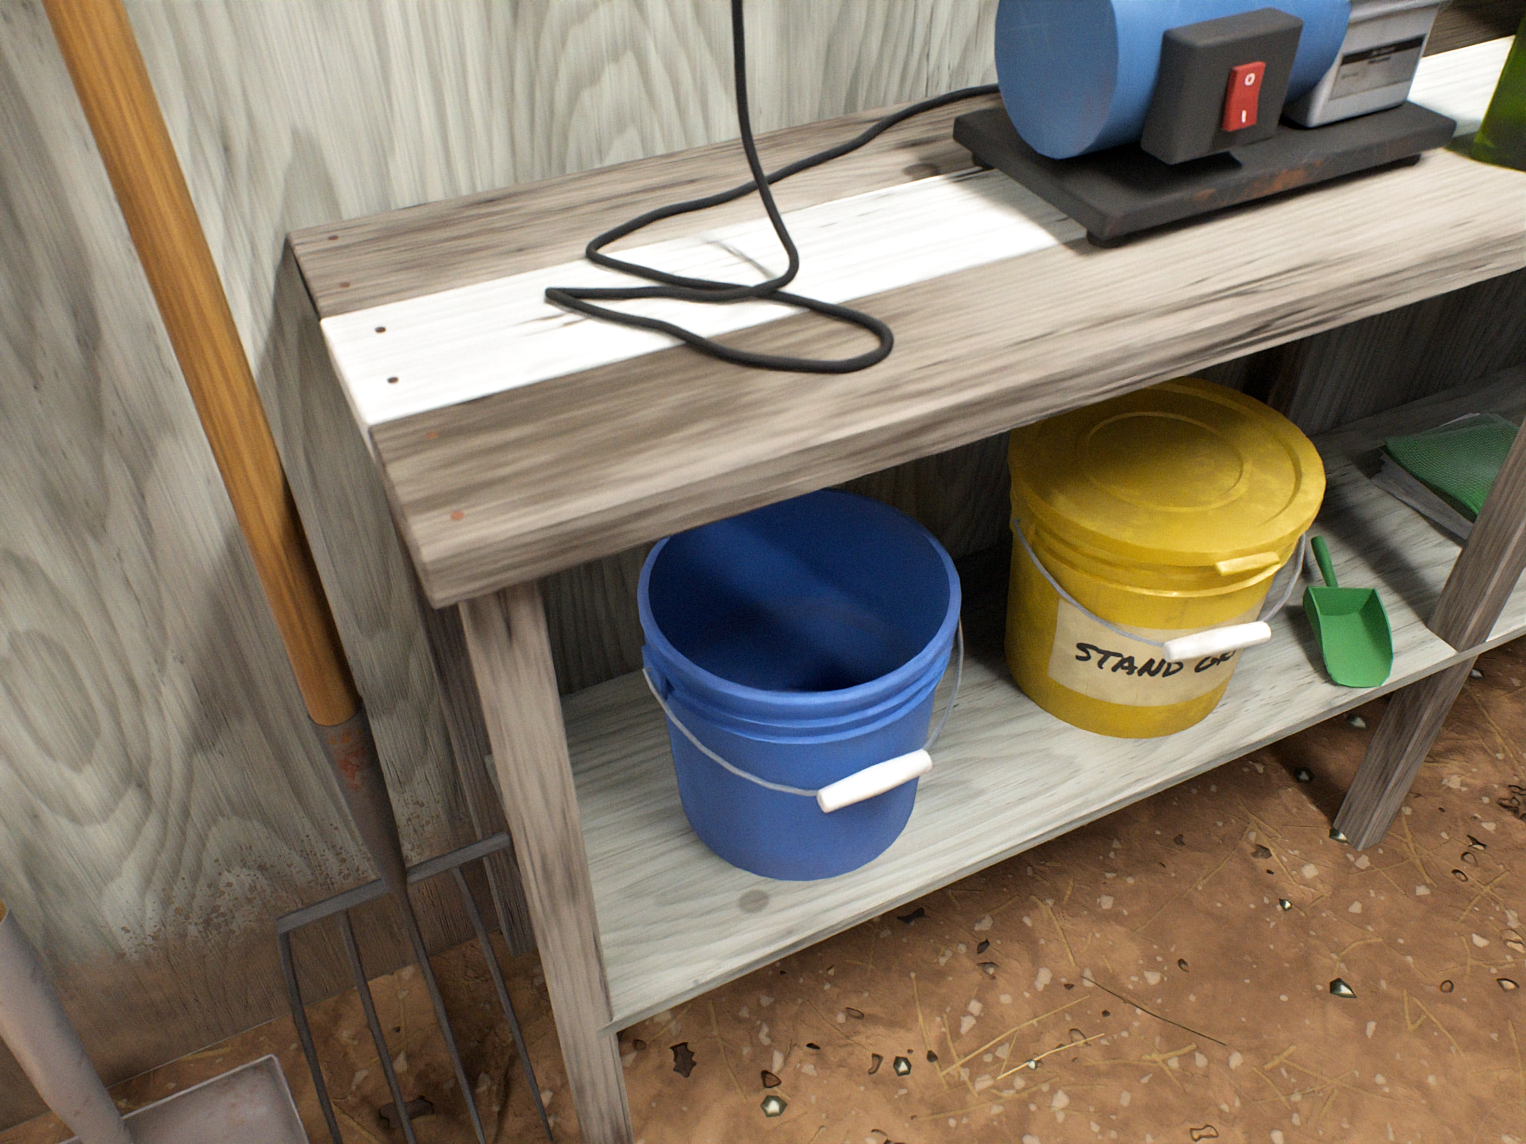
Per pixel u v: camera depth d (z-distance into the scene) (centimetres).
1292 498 99.9
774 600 109.8
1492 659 163.0
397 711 110.3
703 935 98.3
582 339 70.5
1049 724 114.0
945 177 85.4
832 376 67.3
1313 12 75.2
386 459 62.3
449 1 77.4
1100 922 134.8
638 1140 118.3
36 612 89.8
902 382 66.8
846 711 87.2
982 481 126.4
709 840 103.4
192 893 112.7
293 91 76.6
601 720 115.3
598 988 89.8
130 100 64.3
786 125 92.6
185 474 88.4
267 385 87.0
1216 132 74.0
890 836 103.0
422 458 62.4
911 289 74.2
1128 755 111.2
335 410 90.4
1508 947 132.1
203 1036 124.9
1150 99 73.6
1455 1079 121.7
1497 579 114.1
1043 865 140.3
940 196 83.3
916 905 136.6
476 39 79.4
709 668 110.5
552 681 69.2
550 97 83.6
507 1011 116.3
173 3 71.3
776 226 73.7
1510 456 108.8
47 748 97.0
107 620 92.6
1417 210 80.3
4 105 70.7
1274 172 78.2
